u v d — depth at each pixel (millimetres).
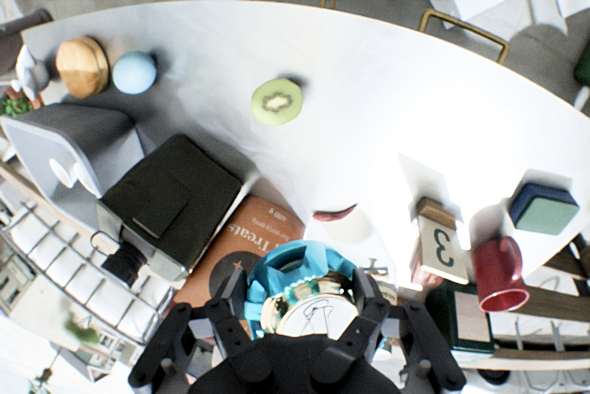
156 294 1246
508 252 306
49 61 312
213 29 238
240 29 233
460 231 342
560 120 190
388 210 354
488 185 277
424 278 400
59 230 1037
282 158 342
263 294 177
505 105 208
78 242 1083
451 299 392
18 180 658
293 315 140
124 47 272
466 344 327
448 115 239
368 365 83
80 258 1031
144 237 250
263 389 70
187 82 294
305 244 176
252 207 389
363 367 82
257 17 221
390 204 346
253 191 404
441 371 73
